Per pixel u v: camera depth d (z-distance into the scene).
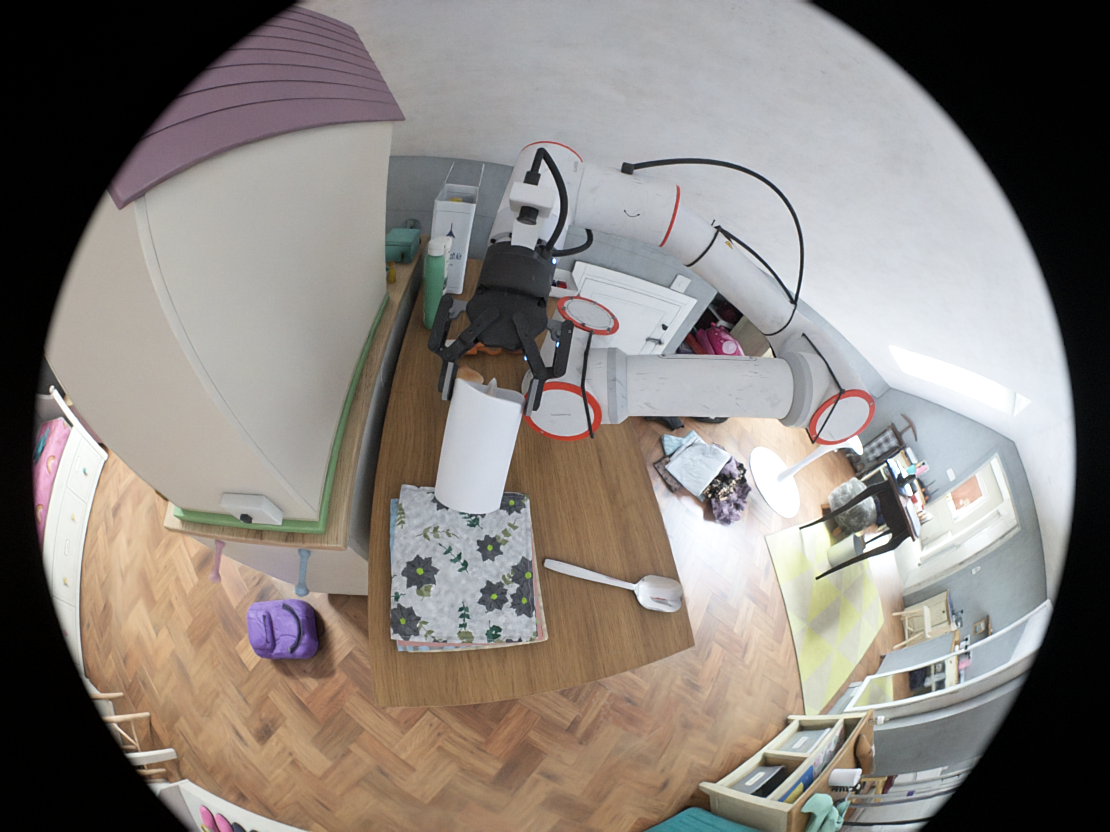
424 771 0.628
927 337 0.764
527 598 0.396
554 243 0.237
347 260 0.332
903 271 0.492
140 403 0.087
